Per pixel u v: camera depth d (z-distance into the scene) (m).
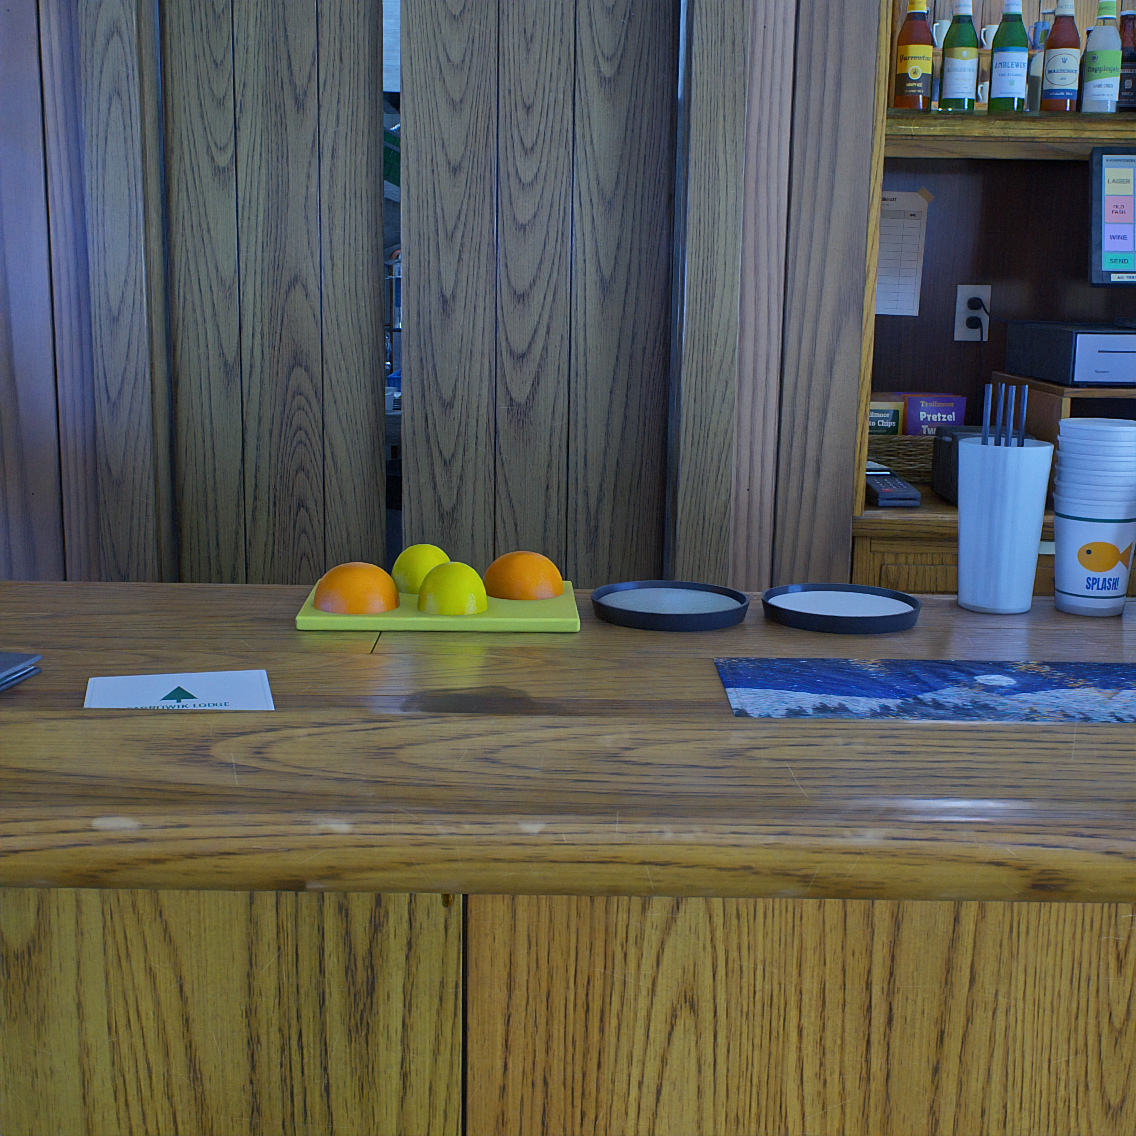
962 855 0.837
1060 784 0.899
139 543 2.605
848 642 1.244
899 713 1.042
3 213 2.519
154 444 2.590
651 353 2.632
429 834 0.837
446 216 2.586
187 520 2.689
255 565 2.719
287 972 1.138
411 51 2.533
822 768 0.906
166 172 2.573
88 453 2.597
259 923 1.131
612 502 2.683
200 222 2.592
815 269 2.539
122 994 1.142
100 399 2.557
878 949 1.136
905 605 1.341
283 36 2.550
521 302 2.614
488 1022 1.147
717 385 2.554
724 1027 1.148
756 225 2.525
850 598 1.363
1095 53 2.635
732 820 0.846
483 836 0.837
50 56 2.470
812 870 0.837
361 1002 1.143
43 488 2.609
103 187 2.489
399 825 0.839
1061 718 1.034
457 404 2.649
